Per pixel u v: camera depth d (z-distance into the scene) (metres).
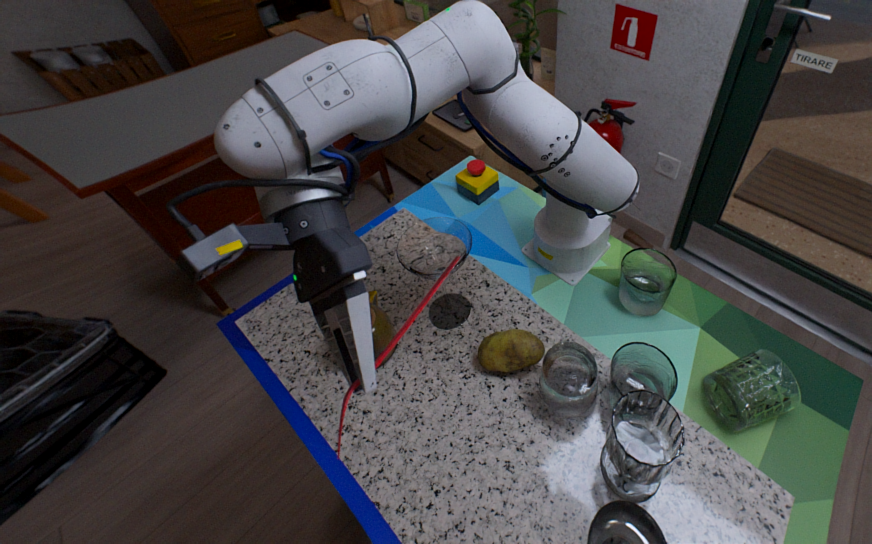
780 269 1.601
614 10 1.468
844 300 1.497
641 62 1.500
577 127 0.491
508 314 0.781
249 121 0.374
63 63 2.309
